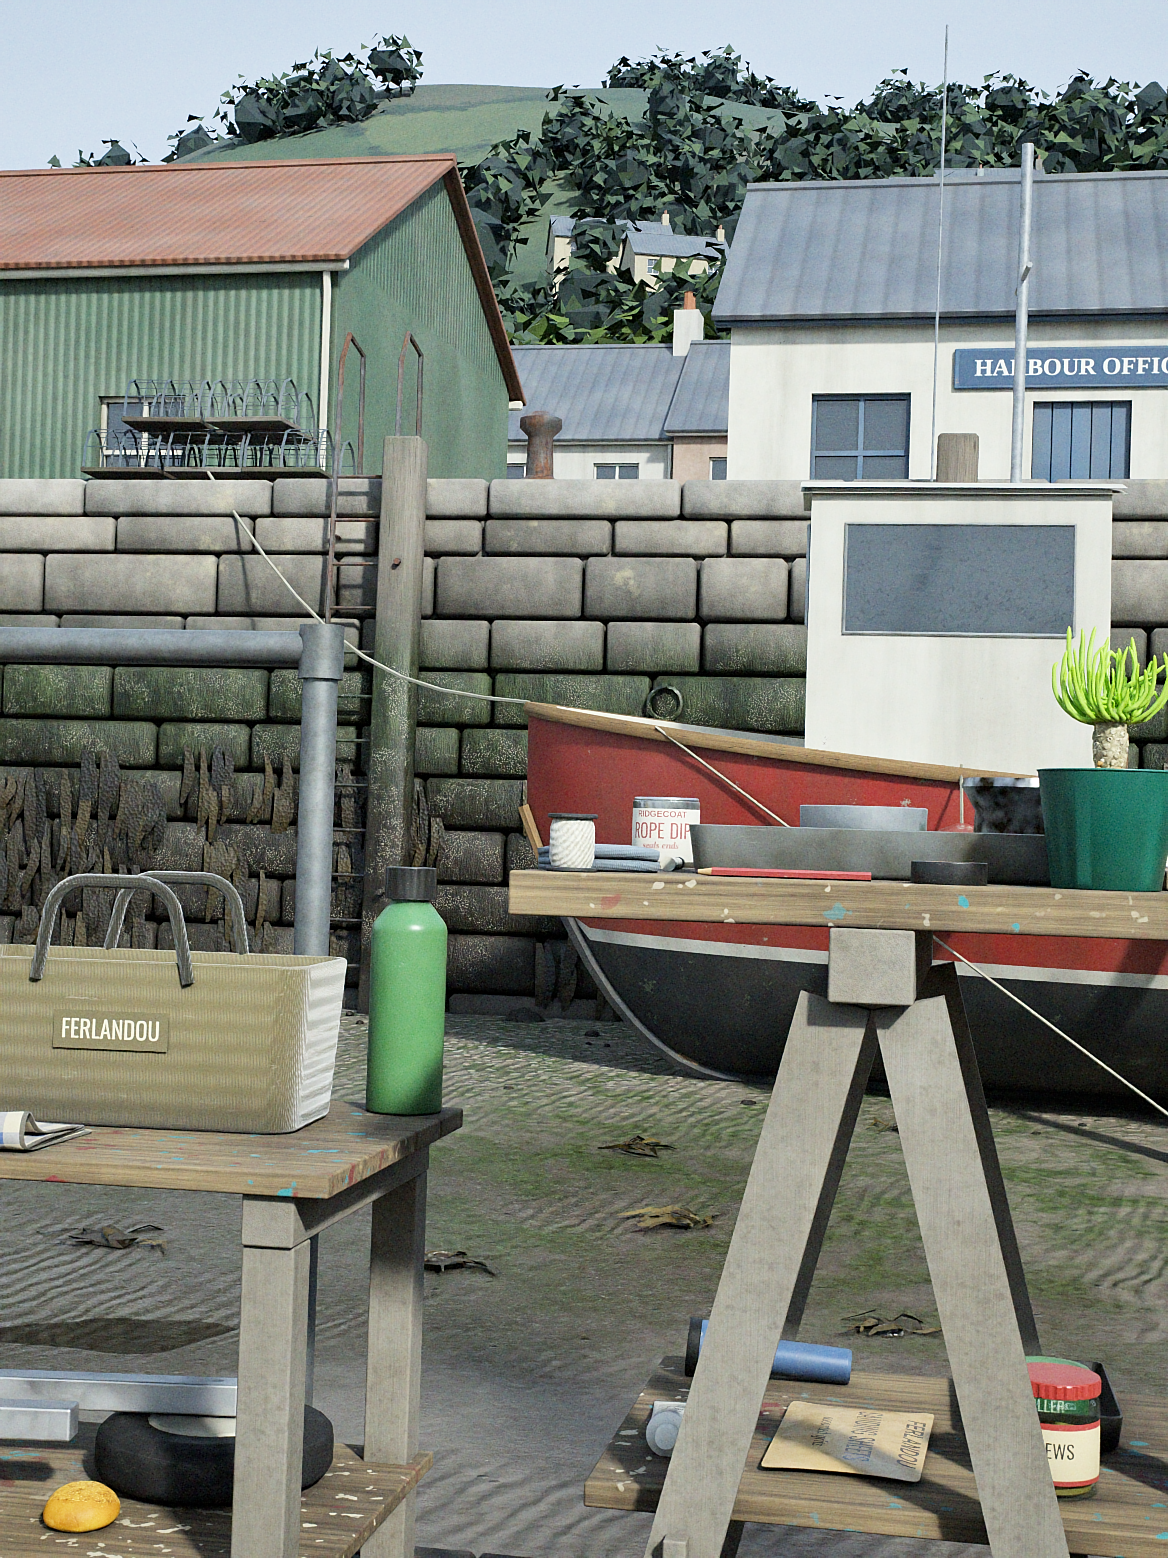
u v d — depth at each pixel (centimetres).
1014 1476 174.8
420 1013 232.6
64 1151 200.7
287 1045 214.4
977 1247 175.9
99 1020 216.4
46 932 216.3
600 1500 185.9
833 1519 182.1
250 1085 214.5
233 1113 214.9
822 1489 186.3
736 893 177.9
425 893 234.5
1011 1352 175.2
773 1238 179.1
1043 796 179.6
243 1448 193.7
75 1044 216.6
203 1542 207.1
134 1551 204.1
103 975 216.2
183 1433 221.6
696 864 193.1
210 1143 208.2
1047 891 173.1
